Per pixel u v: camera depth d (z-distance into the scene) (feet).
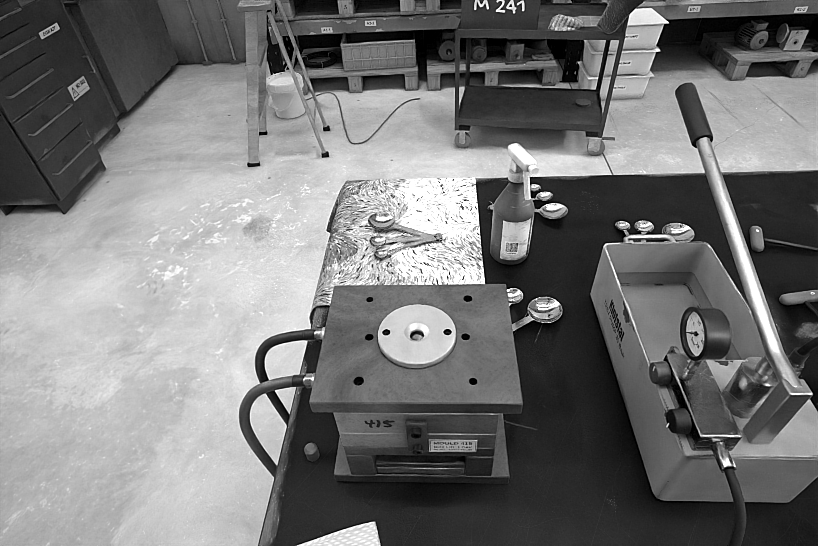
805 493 2.204
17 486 5.461
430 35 13.654
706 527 2.123
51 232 8.909
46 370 6.622
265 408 6.021
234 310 7.253
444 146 10.432
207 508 5.179
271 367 6.466
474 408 1.879
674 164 9.477
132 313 7.316
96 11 10.986
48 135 8.850
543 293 3.178
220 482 5.375
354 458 2.186
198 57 14.609
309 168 10.064
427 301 2.251
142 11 12.689
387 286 2.336
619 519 2.165
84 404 6.198
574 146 10.157
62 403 6.225
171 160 10.598
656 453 2.177
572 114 9.769
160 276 7.886
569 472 2.327
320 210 8.976
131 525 5.092
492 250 3.401
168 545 4.932
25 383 6.483
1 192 9.017
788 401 1.729
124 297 7.575
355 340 2.107
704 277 2.862
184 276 7.856
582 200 3.887
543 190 4.014
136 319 7.223
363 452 2.146
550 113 9.848
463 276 3.325
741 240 2.036
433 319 2.129
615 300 2.671
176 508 5.195
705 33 13.071
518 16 8.476
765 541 2.072
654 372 2.110
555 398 2.617
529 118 9.739
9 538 5.061
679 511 2.176
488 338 2.078
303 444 2.500
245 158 10.496
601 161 9.689
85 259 8.297
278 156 10.486
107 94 11.688
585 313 3.037
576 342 2.879
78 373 6.557
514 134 10.653
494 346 2.046
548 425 2.507
